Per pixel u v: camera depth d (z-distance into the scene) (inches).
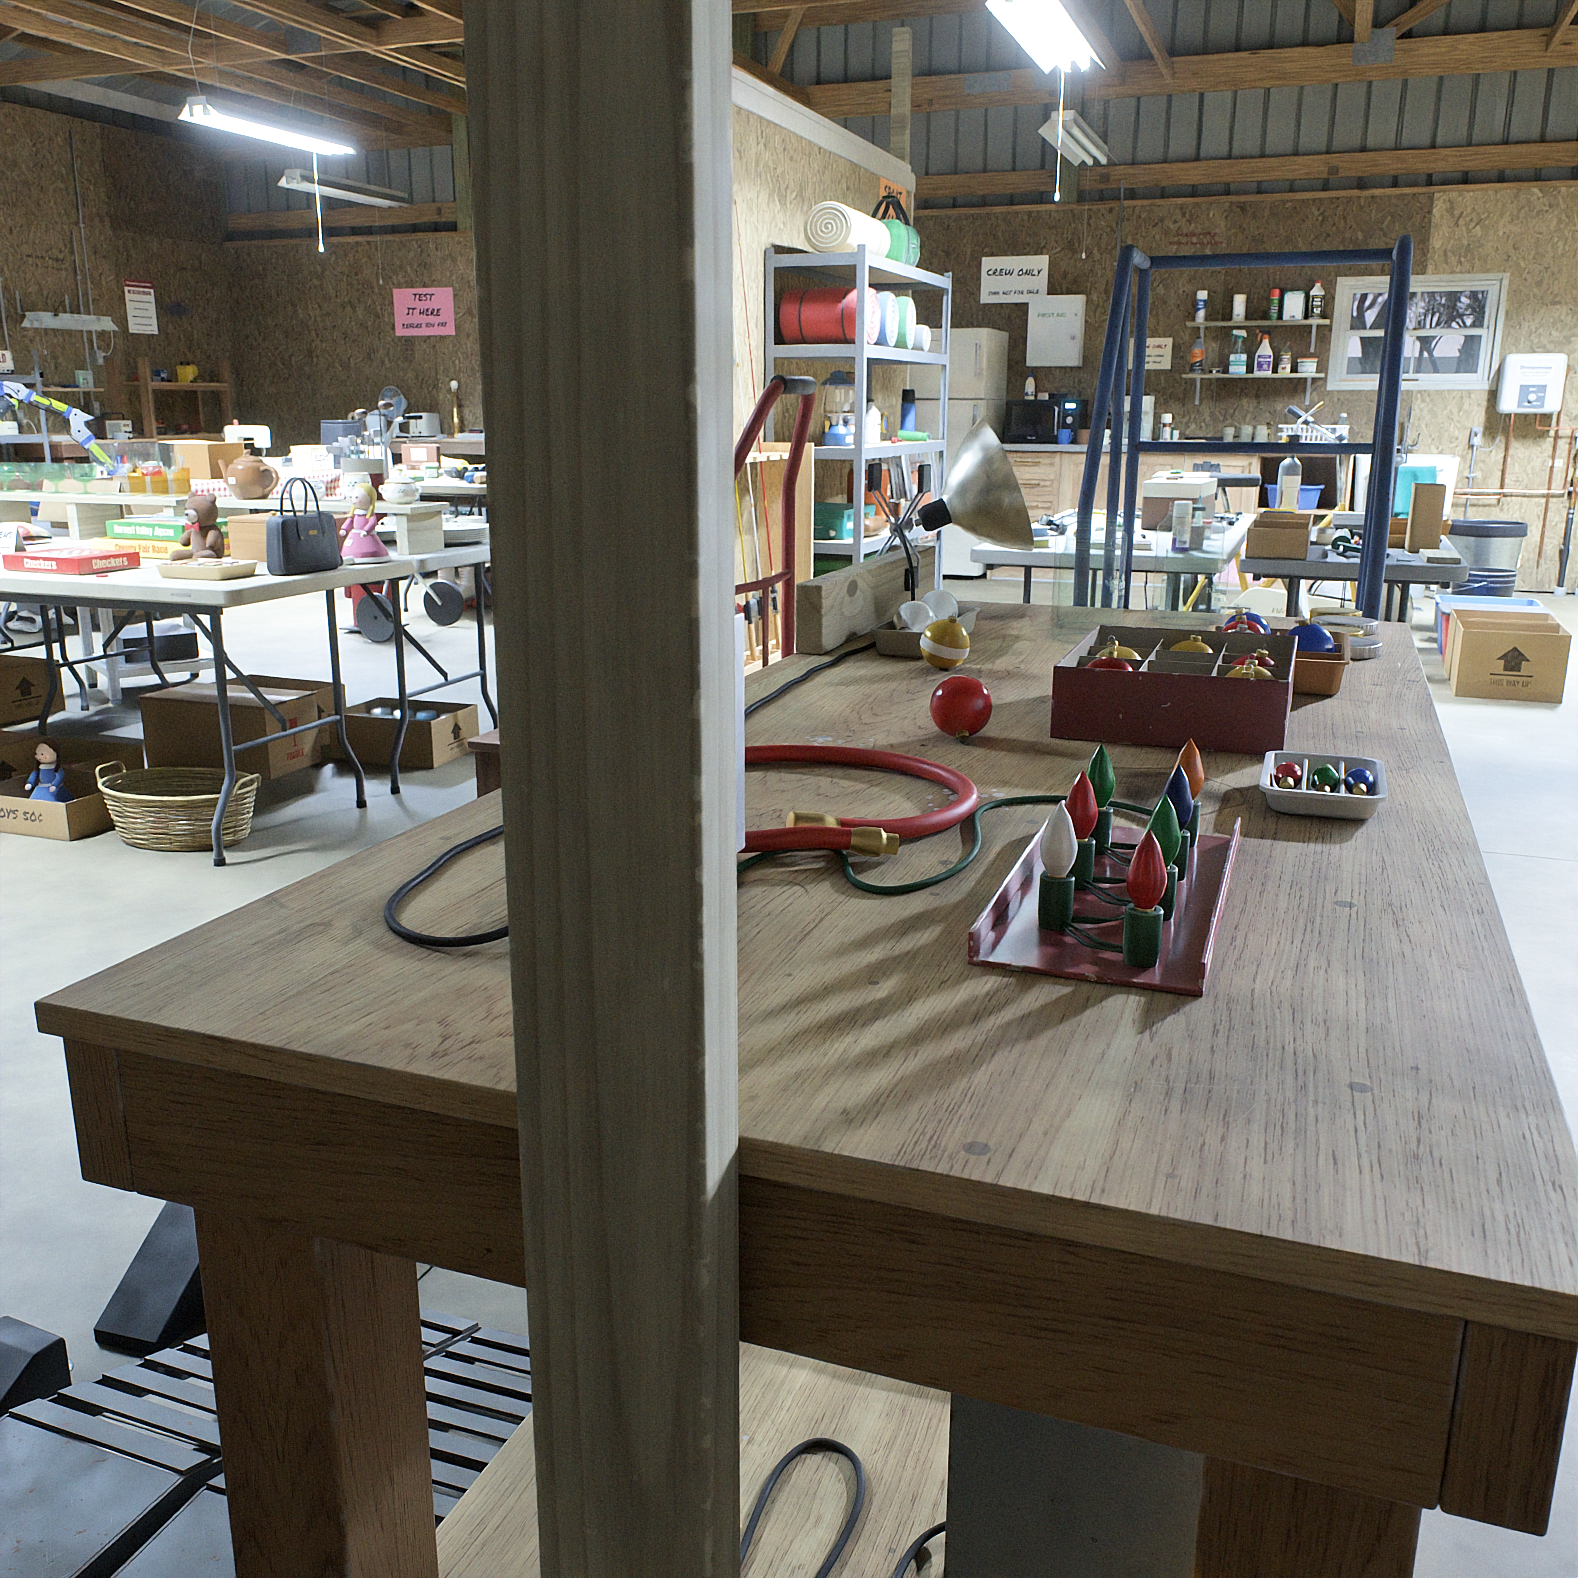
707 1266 23.60
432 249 447.90
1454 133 348.93
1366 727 55.77
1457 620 240.44
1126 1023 29.07
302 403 478.59
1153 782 47.60
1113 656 56.66
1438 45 343.25
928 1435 50.75
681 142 19.16
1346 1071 27.00
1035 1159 23.83
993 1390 24.16
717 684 21.66
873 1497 47.87
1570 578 358.27
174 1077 29.32
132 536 160.69
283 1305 31.96
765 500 243.90
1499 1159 23.86
